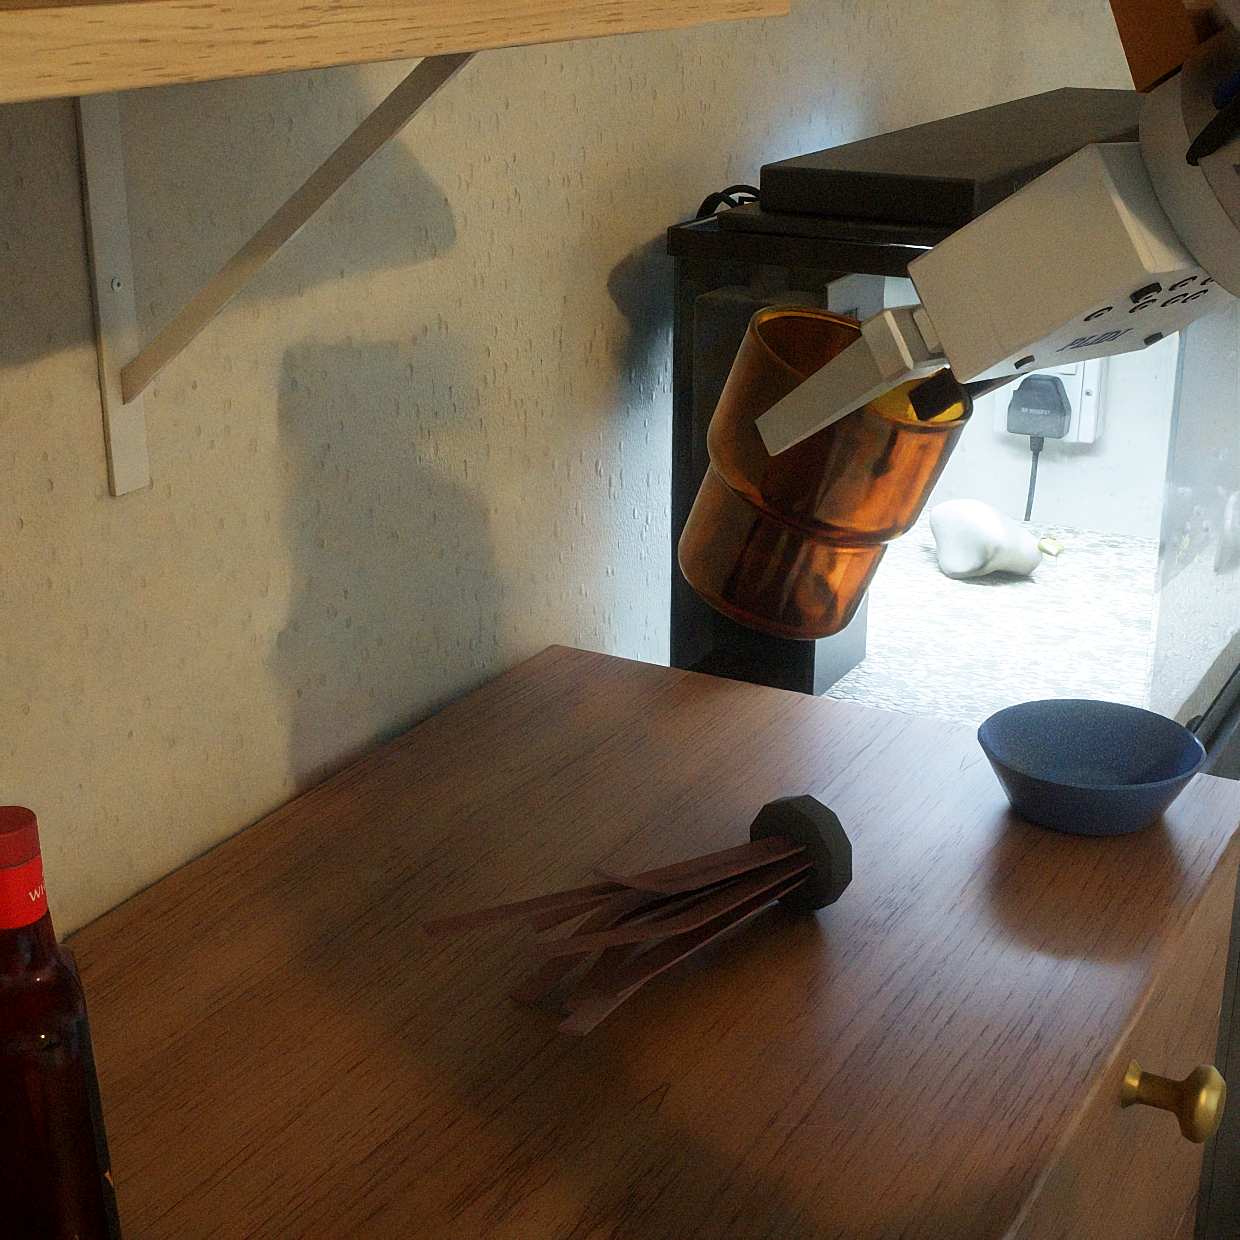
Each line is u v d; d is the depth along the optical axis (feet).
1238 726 4.212
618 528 4.201
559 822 3.140
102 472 2.781
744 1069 2.476
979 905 2.882
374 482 3.374
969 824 3.136
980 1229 2.178
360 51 1.760
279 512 3.155
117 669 2.878
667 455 4.349
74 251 2.661
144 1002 2.625
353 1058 2.498
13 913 1.825
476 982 2.674
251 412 3.050
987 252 1.790
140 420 2.810
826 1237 2.164
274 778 3.264
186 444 2.929
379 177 3.240
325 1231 2.173
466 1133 2.346
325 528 3.272
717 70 4.249
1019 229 1.763
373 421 3.341
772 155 4.568
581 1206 2.215
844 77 4.861
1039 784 3.035
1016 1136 2.342
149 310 2.810
